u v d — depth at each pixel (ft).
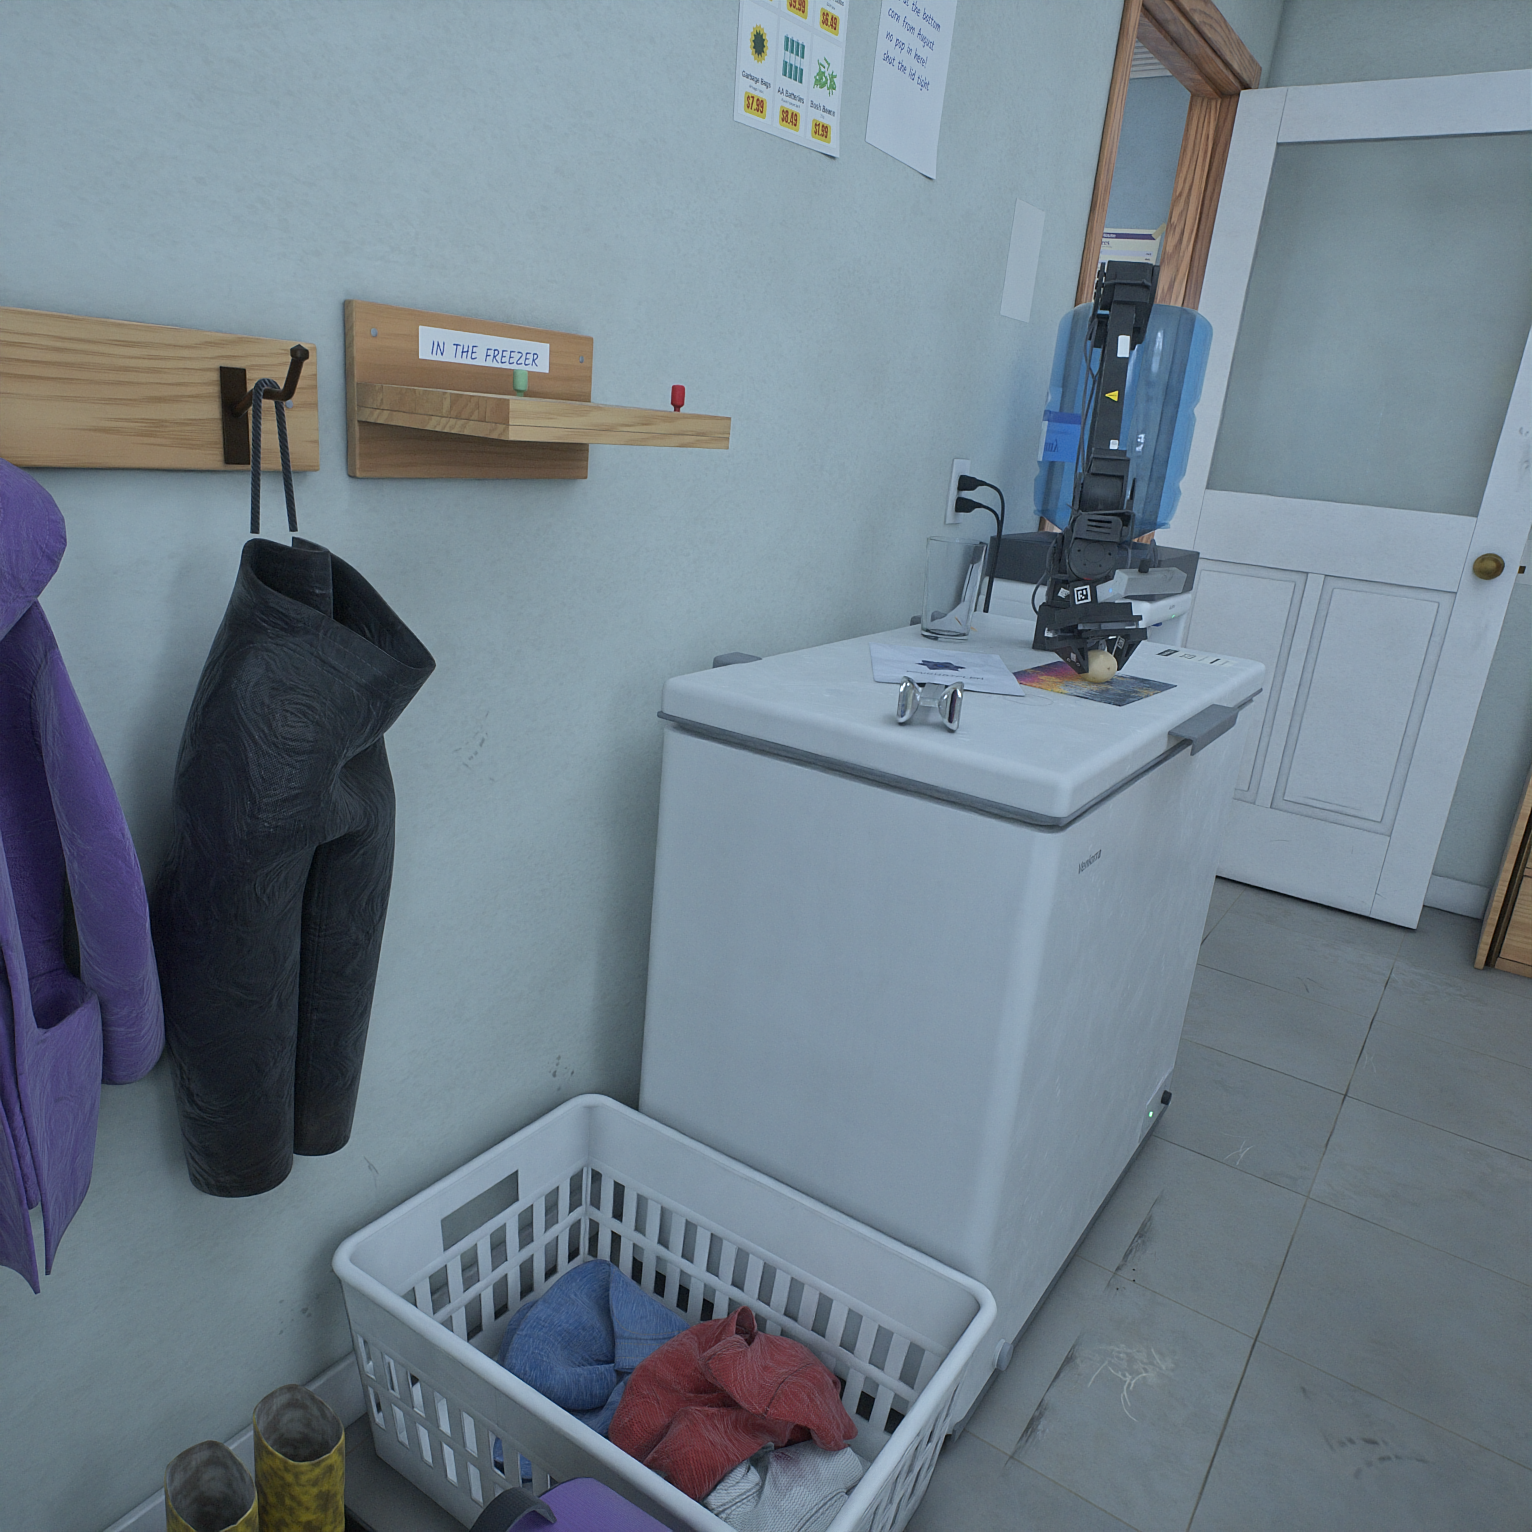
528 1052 4.910
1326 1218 6.257
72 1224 3.370
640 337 4.441
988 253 6.664
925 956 4.153
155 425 2.960
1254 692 6.049
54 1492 3.540
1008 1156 4.231
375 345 3.438
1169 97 10.734
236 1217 3.848
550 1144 4.959
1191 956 6.420
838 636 6.277
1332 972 9.253
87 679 3.031
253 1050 3.335
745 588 5.430
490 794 4.353
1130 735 4.351
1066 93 7.006
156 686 3.187
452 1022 4.479
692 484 4.916
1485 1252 6.119
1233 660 6.099
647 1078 5.054
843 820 4.229
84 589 2.972
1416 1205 6.445
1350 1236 6.133
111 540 2.999
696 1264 4.898
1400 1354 5.363
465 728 4.168
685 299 4.604
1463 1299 5.758
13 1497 3.432
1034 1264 4.989
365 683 3.105
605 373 4.331
